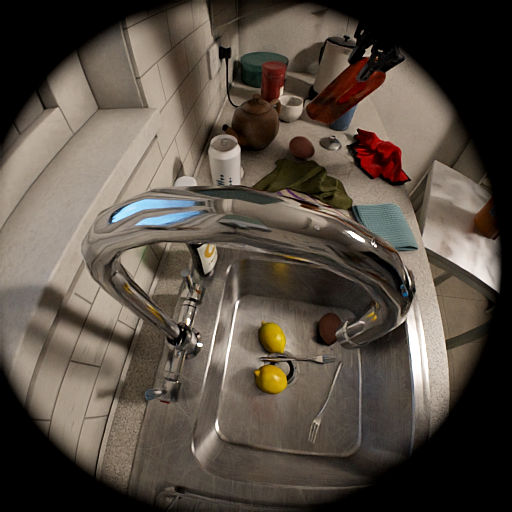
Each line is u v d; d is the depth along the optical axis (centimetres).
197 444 35.2
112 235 9.3
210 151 44.4
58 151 29.9
